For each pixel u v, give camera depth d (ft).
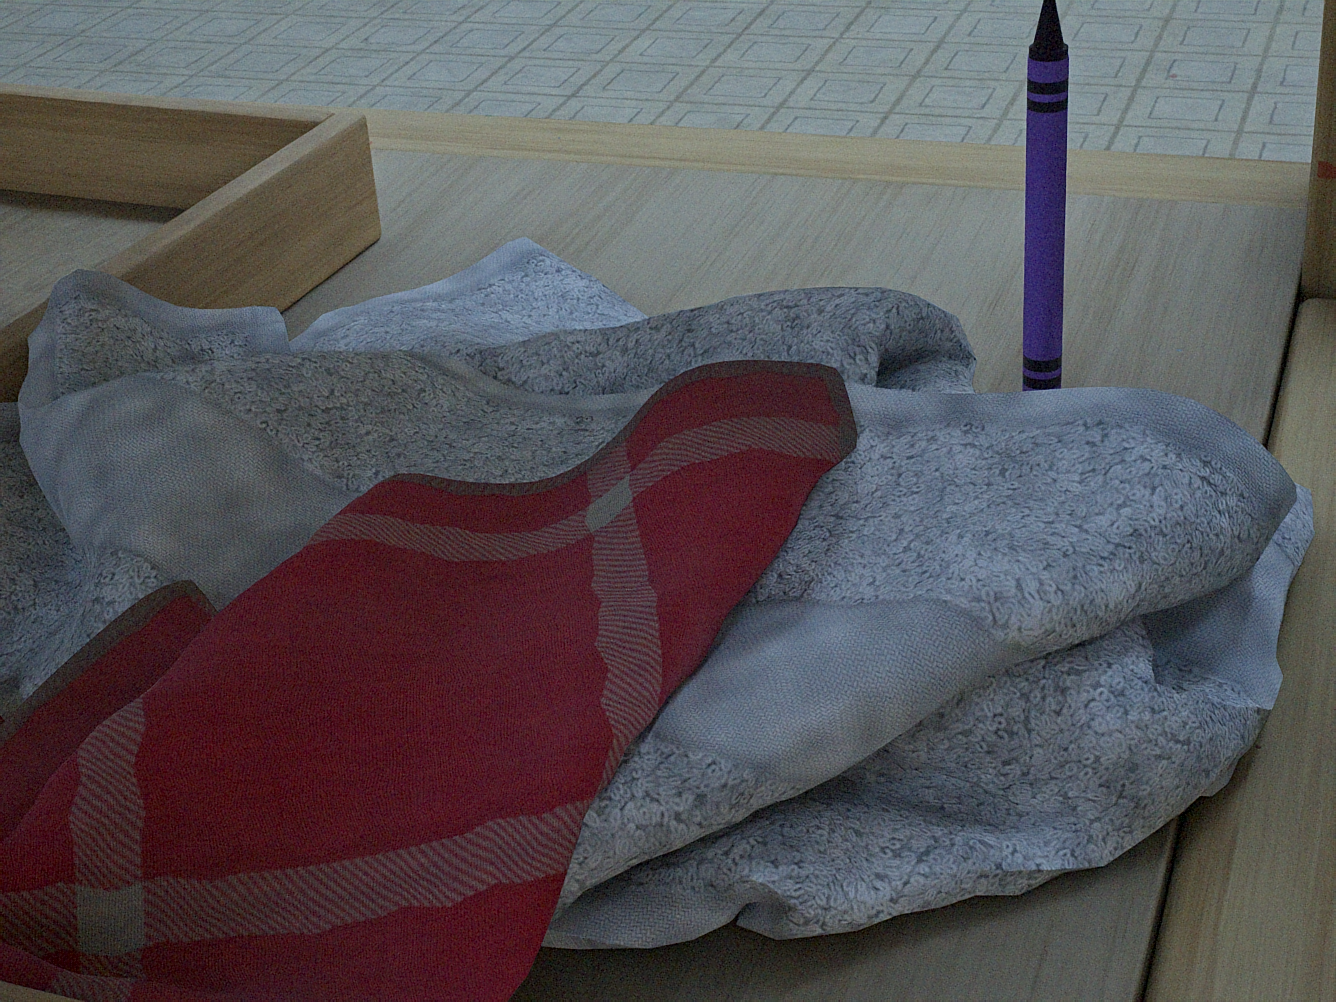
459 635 1.103
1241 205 1.853
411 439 1.295
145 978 0.979
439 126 2.175
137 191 1.967
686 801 1.012
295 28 5.358
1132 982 1.030
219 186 1.926
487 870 0.973
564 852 0.972
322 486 1.250
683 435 1.177
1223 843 1.120
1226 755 1.119
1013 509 1.105
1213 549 1.122
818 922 1.041
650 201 1.950
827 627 1.067
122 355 1.469
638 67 4.915
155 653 1.132
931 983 1.038
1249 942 1.053
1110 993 1.024
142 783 1.018
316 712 1.044
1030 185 1.442
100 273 1.509
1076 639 1.079
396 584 1.138
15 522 1.393
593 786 0.990
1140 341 1.635
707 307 1.354
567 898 1.004
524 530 1.205
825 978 1.046
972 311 1.701
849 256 1.812
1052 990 1.028
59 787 1.022
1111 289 1.720
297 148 1.792
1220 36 4.841
